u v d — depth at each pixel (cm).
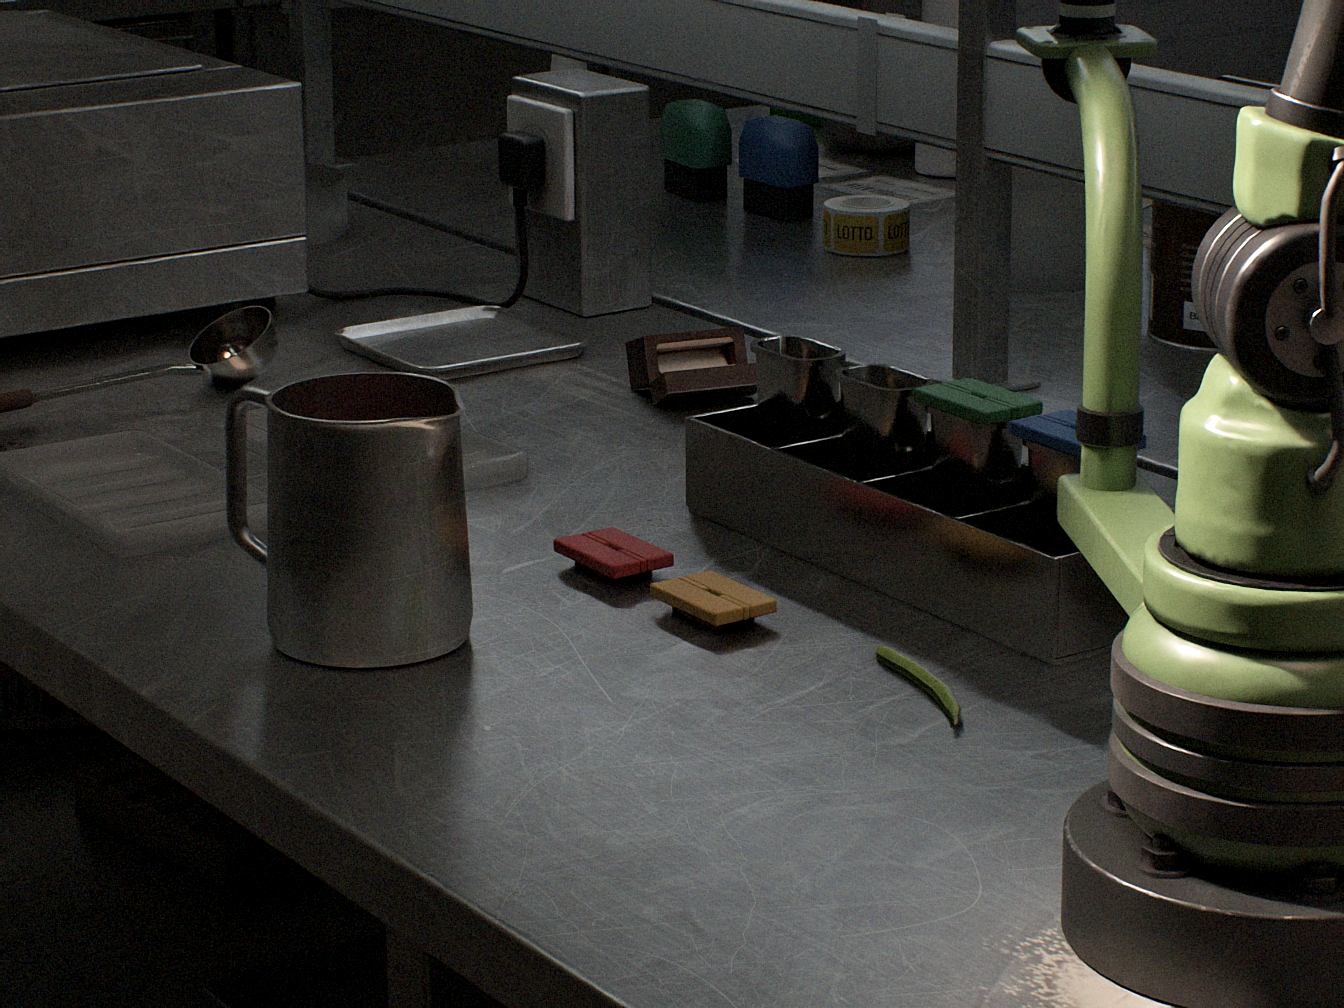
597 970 138.5
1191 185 206.6
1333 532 131.8
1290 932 131.9
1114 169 152.0
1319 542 131.8
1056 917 143.3
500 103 458.3
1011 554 175.2
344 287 258.8
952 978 137.5
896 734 164.6
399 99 449.1
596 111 244.7
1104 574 147.8
